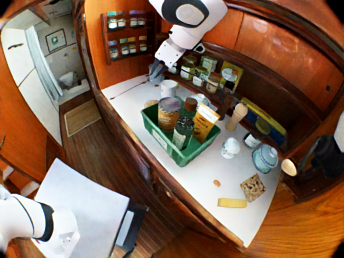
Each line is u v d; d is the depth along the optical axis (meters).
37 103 0.841
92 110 1.791
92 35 0.367
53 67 1.563
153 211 0.974
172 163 0.369
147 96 0.589
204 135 0.392
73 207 0.279
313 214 0.080
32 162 0.500
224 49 0.369
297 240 0.072
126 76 0.677
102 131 1.525
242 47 0.337
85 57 0.633
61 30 1.097
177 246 0.585
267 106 0.569
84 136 1.439
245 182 0.317
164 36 0.541
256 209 0.270
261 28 0.230
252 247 0.175
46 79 1.131
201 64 0.689
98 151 1.323
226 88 0.531
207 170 0.360
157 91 0.626
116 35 0.449
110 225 0.272
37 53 0.745
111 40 0.453
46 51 1.202
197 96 0.459
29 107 0.611
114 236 0.251
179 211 0.508
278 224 0.167
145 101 0.561
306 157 0.133
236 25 0.286
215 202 0.294
